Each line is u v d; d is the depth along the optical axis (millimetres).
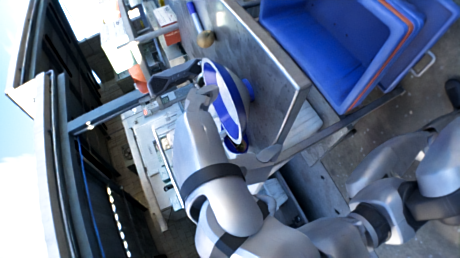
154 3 1528
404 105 908
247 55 398
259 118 485
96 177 3425
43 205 1675
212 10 455
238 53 434
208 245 143
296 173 2540
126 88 8125
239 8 377
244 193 166
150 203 4513
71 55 5603
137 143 5121
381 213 341
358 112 815
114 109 2320
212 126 209
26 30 3019
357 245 294
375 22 663
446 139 302
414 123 888
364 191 408
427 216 292
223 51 513
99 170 3176
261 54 347
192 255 5932
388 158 491
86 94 6560
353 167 1489
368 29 704
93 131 6110
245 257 132
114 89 8524
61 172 2007
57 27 4726
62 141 2216
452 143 282
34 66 2706
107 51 991
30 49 2933
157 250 5721
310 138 766
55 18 4468
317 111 982
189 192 172
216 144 197
